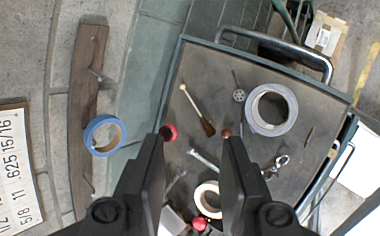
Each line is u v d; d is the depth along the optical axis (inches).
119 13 16.09
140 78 22.32
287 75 15.96
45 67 12.84
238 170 2.69
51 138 15.83
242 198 2.28
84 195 20.87
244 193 2.30
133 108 23.55
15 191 13.47
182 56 21.53
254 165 3.21
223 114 20.01
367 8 34.48
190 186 23.91
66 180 19.05
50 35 12.09
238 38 37.72
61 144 17.06
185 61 21.43
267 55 51.76
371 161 32.33
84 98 16.29
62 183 18.68
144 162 2.73
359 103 39.56
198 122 21.79
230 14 31.28
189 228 23.48
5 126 11.24
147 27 19.59
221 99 19.86
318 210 25.54
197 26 26.05
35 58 11.75
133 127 25.01
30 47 11.05
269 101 17.26
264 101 17.52
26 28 10.24
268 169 17.73
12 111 11.36
